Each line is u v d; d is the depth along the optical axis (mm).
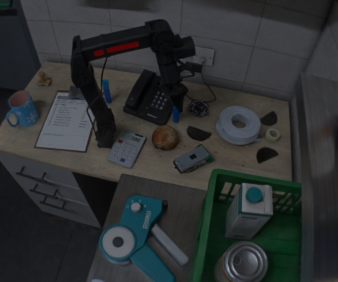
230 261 582
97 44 717
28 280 1407
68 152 1052
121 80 1291
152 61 1268
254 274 567
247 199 581
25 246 1524
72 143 1072
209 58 1180
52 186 1218
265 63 1145
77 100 1204
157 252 710
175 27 1101
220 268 603
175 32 1121
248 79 1235
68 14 1133
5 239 1535
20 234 1565
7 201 1685
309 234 274
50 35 1243
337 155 325
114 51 746
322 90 393
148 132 1123
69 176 1080
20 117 1065
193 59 1203
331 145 333
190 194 812
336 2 824
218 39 1105
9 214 1634
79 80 767
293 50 1060
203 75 1274
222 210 776
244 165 1052
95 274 666
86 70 747
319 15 910
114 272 672
